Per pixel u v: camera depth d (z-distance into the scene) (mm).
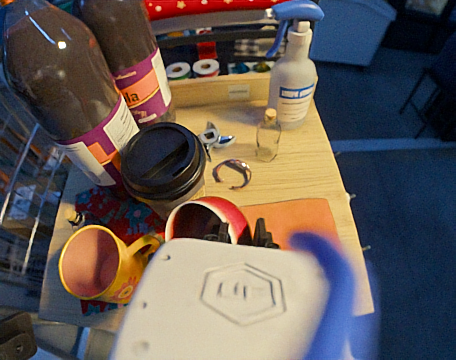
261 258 125
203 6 435
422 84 1832
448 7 1576
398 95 1740
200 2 426
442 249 1067
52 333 966
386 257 1093
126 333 71
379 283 1030
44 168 805
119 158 280
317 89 1782
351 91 1765
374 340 892
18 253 1203
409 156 1411
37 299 1058
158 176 239
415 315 917
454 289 942
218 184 395
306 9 261
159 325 76
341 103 1691
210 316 82
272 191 382
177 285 98
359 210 1245
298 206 357
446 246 1072
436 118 1481
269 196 378
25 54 143
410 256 1077
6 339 87
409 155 1415
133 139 248
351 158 1427
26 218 635
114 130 252
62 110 190
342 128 1559
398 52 2132
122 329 73
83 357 808
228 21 540
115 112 244
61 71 166
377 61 2014
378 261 1088
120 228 362
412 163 1380
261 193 382
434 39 1955
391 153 1431
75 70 176
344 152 1453
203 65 730
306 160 409
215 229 194
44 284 315
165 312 82
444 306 909
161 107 371
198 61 777
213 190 389
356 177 1354
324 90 1774
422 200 1237
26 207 656
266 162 411
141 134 251
